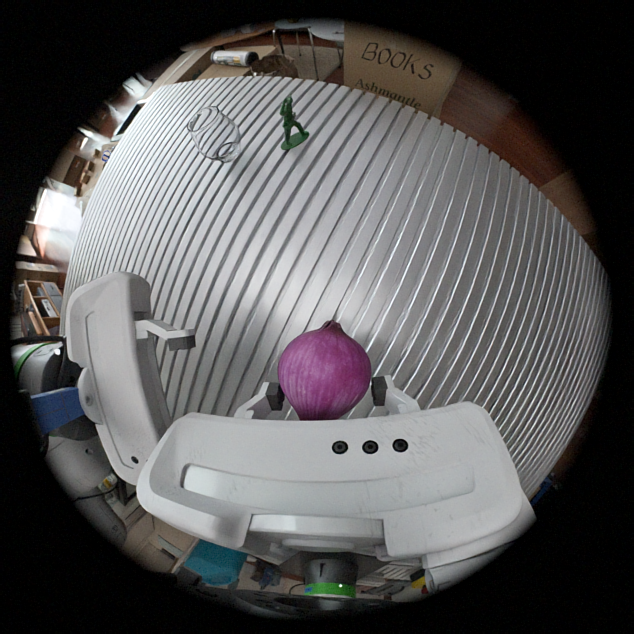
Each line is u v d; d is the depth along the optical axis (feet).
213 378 1.155
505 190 0.853
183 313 1.156
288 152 1.056
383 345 1.027
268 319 1.125
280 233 1.055
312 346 0.432
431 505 0.171
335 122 0.967
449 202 0.943
